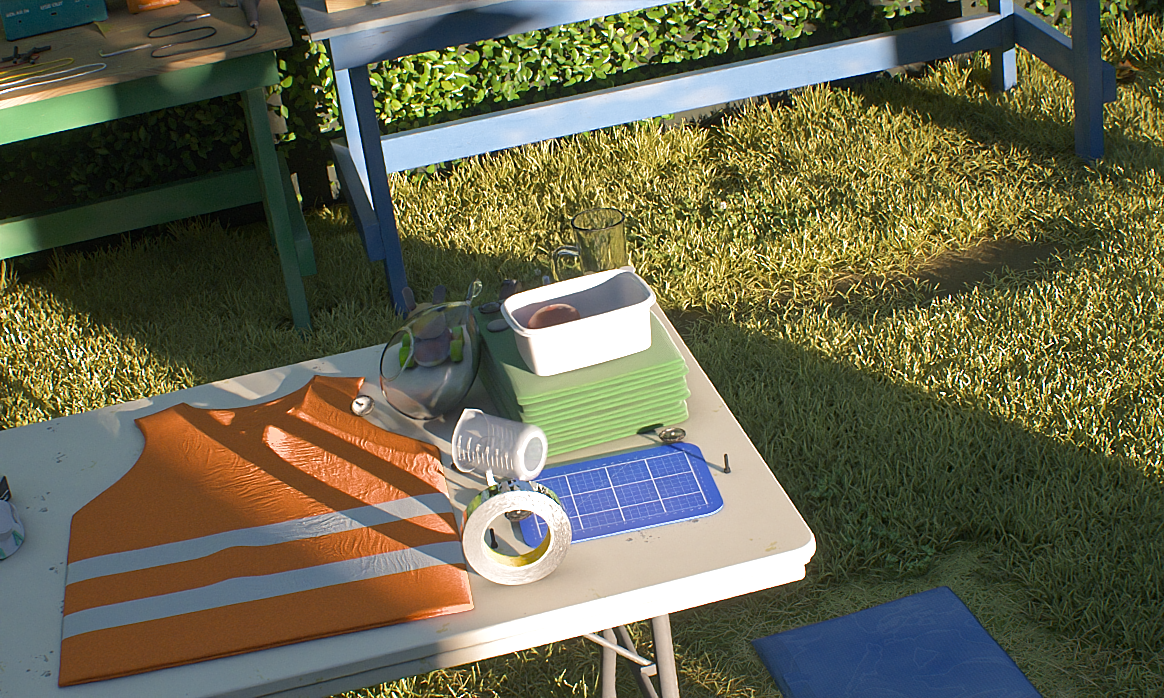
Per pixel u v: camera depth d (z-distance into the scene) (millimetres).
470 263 4856
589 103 5131
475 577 2332
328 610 2294
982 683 3208
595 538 2372
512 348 2629
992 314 4335
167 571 2411
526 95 5346
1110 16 5657
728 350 4256
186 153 5135
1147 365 3930
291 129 5226
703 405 2622
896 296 4465
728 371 4206
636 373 2538
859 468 3762
